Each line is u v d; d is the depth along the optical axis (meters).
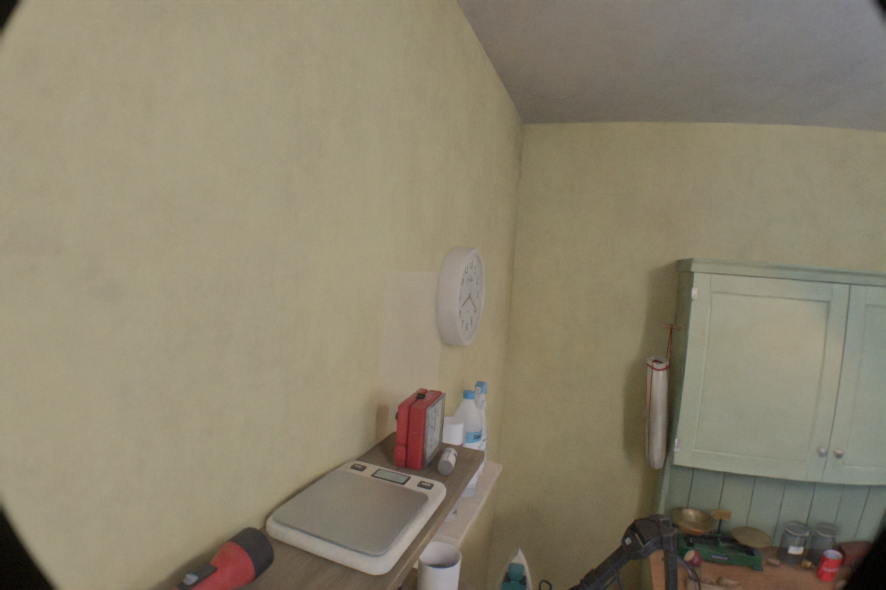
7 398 0.256
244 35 0.439
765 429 1.340
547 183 1.878
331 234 0.621
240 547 0.406
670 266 1.714
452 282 1.034
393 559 0.460
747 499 1.587
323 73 0.573
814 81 1.176
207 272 0.426
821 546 1.474
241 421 0.481
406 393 0.915
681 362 1.488
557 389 1.860
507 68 1.372
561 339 1.855
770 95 1.330
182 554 0.403
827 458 1.263
